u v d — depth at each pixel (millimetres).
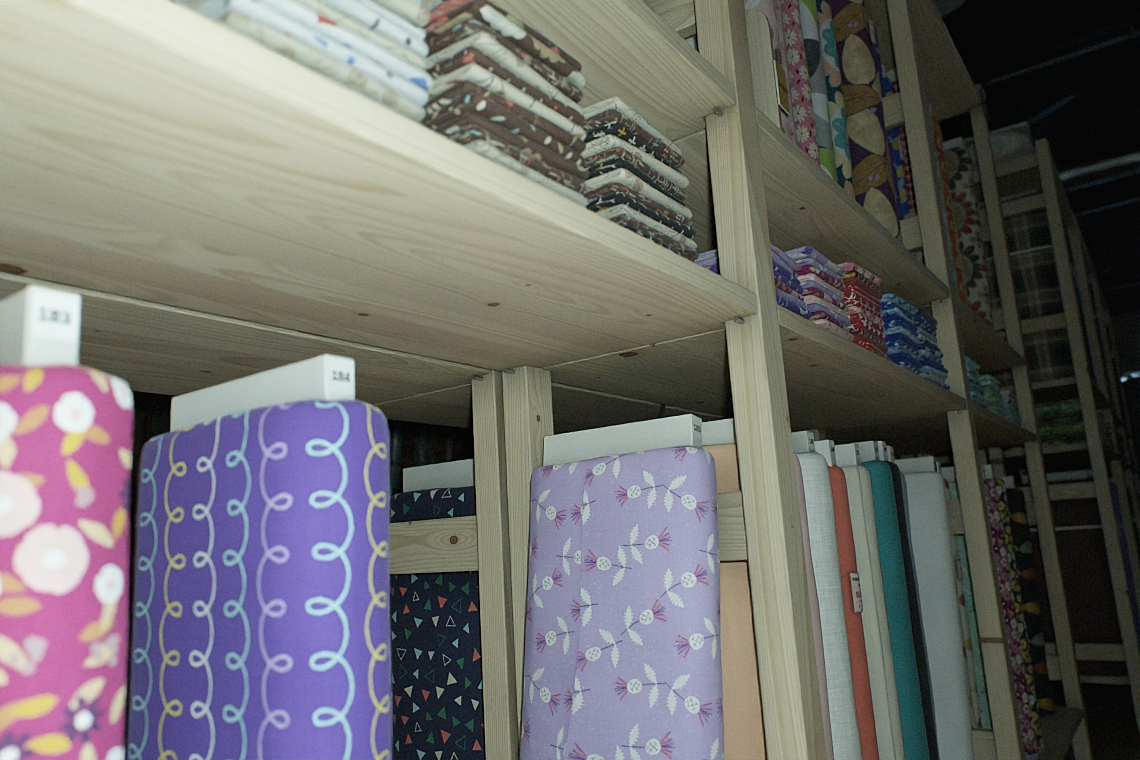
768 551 696
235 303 607
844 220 1064
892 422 1545
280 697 411
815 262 967
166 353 736
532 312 676
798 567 705
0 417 310
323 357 460
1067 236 3067
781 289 858
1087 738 1996
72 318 349
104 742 318
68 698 306
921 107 1534
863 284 1101
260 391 491
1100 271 12572
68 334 347
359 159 398
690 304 680
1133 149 6645
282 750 406
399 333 716
